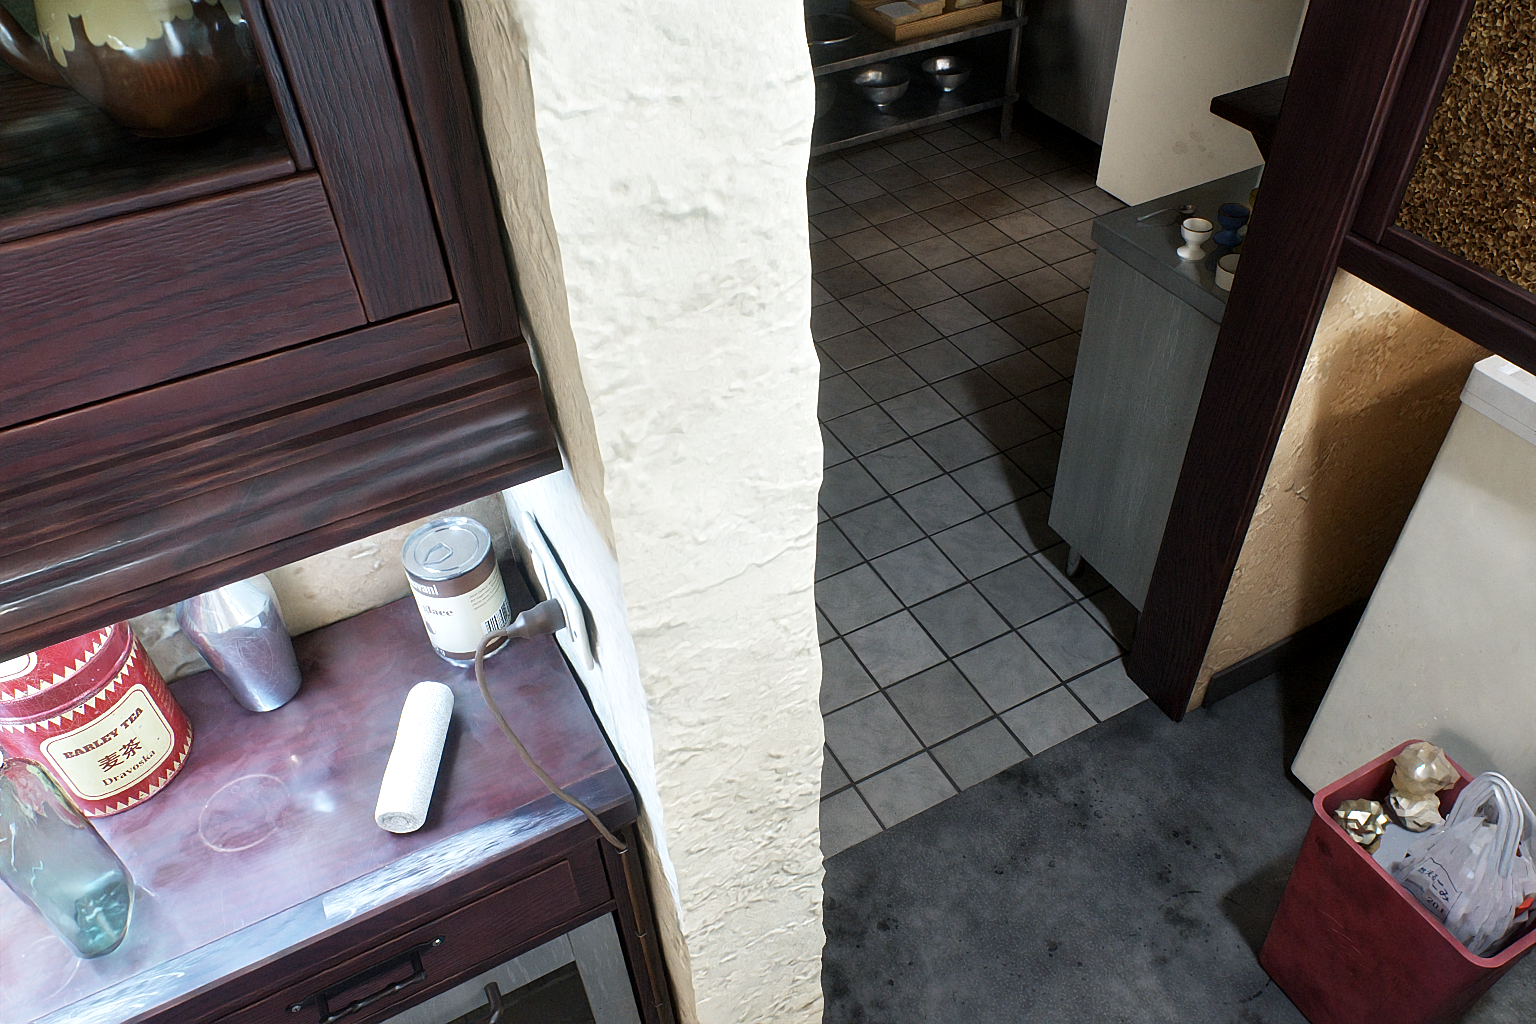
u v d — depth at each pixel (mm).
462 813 891
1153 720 2095
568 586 822
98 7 546
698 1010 1040
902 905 1845
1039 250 3359
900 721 2117
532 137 486
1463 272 1305
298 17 494
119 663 849
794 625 766
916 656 2230
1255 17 2816
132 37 554
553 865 946
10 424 540
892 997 1735
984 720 2113
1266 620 2026
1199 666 1980
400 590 1067
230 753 942
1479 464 1435
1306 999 1666
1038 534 2471
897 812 1974
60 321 523
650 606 686
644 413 593
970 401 2831
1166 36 3091
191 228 526
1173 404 1852
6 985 801
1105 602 2317
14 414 538
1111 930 1800
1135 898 1838
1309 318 1501
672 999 1244
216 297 550
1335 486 1839
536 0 444
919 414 2801
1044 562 2408
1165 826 1933
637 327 557
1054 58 3625
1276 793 1972
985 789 2000
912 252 3378
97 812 895
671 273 547
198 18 567
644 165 508
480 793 904
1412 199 1347
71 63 563
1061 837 1925
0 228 493
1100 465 2088
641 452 611
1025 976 1751
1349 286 1508
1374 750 1768
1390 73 1280
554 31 455
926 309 3147
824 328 3097
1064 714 2115
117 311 532
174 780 924
